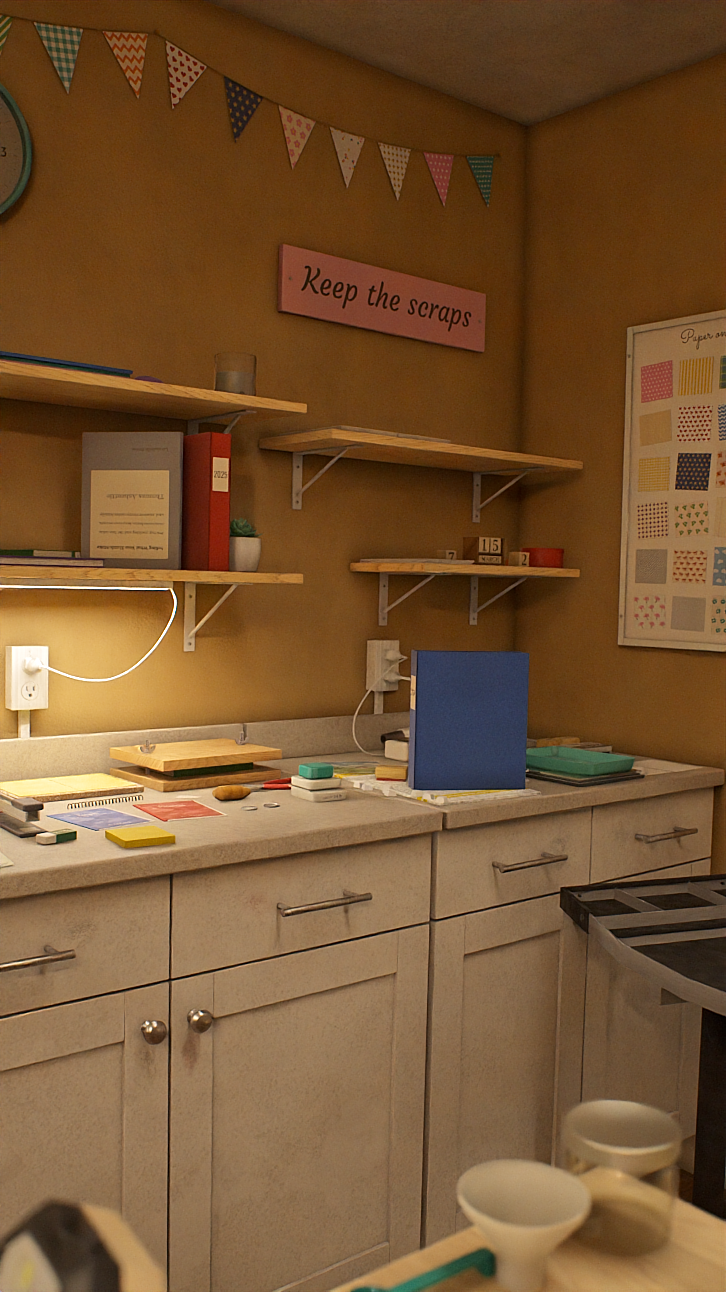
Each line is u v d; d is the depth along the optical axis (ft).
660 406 8.423
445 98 8.824
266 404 6.956
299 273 7.980
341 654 8.472
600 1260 2.134
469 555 8.335
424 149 8.717
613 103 8.729
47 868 4.857
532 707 9.479
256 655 7.997
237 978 5.595
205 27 7.465
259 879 5.646
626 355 8.687
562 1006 7.159
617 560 8.786
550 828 6.991
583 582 9.046
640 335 8.548
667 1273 2.093
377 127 8.418
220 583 7.266
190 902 5.402
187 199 7.457
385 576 8.683
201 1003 5.470
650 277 8.503
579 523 9.068
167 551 6.787
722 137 8.002
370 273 8.377
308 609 8.259
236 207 7.695
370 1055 6.204
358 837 5.925
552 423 9.265
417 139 8.667
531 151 9.384
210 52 7.500
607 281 8.811
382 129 8.448
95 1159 5.182
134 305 7.262
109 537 6.850
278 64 7.841
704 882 7.082
